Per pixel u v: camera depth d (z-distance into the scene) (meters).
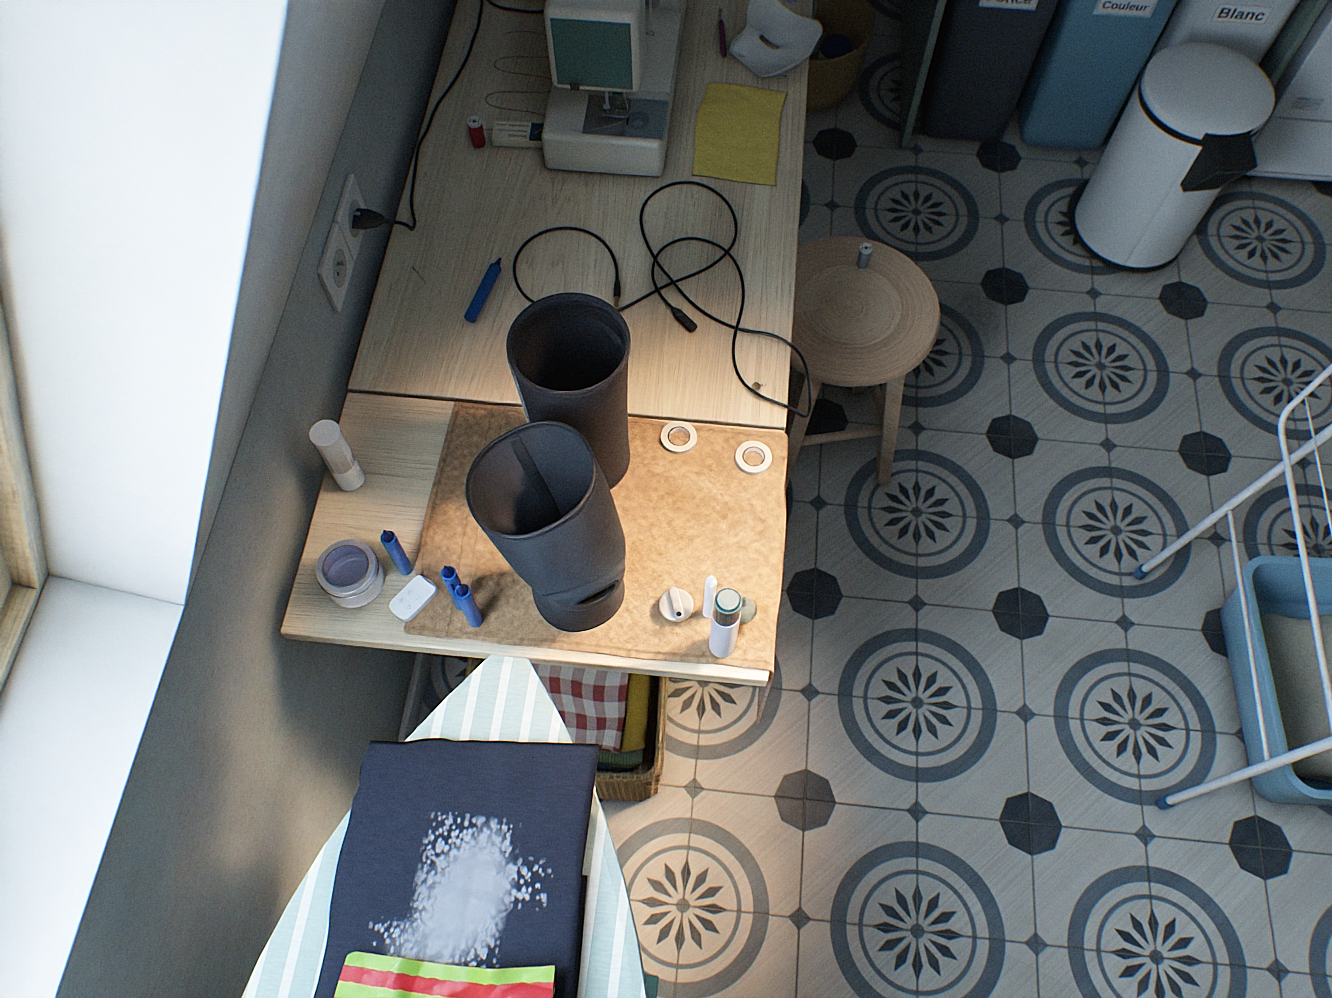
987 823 1.937
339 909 1.006
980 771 1.980
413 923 1.001
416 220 1.606
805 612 2.122
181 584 0.940
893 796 1.959
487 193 1.631
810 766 1.984
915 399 2.348
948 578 2.155
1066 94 2.533
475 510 1.115
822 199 2.609
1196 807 1.950
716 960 1.833
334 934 0.996
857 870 1.900
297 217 0.971
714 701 2.039
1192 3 2.298
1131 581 2.152
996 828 1.933
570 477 1.199
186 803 1.151
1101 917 1.865
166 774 1.102
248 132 0.444
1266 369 2.384
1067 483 2.254
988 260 2.524
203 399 0.646
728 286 1.550
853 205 2.600
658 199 1.625
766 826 1.935
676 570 1.345
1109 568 2.166
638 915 1.866
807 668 2.069
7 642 0.900
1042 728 2.016
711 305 1.535
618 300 1.530
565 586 1.126
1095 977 1.821
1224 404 2.342
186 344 0.593
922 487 2.249
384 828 1.041
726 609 1.162
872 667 2.071
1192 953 1.839
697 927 1.857
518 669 1.133
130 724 0.934
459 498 1.391
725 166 1.654
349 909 1.004
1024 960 1.834
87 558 0.907
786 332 1.514
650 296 1.542
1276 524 2.211
